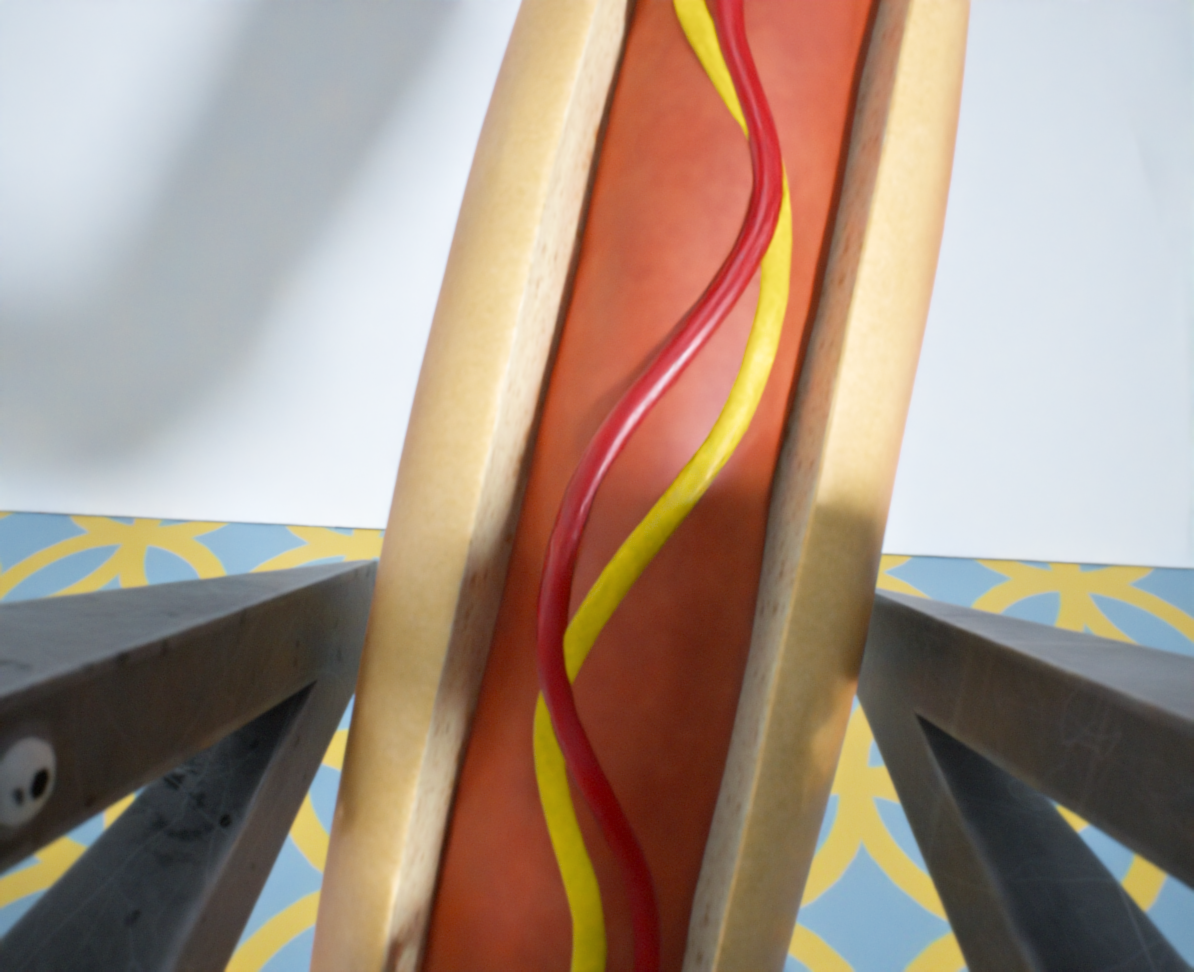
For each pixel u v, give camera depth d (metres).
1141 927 0.077
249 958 0.219
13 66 0.221
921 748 0.093
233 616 0.076
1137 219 0.225
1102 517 0.286
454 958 0.089
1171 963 0.075
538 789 0.088
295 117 0.224
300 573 0.097
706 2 0.095
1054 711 0.072
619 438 0.090
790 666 0.089
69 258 0.253
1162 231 0.226
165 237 0.247
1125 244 0.229
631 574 0.088
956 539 0.296
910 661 0.096
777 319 0.092
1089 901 0.079
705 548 0.090
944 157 0.099
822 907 0.226
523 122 0.095
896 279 0.094
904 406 0.097
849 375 0.091
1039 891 0.079
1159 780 0.060
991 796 0.087
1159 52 0.200
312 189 0.235
